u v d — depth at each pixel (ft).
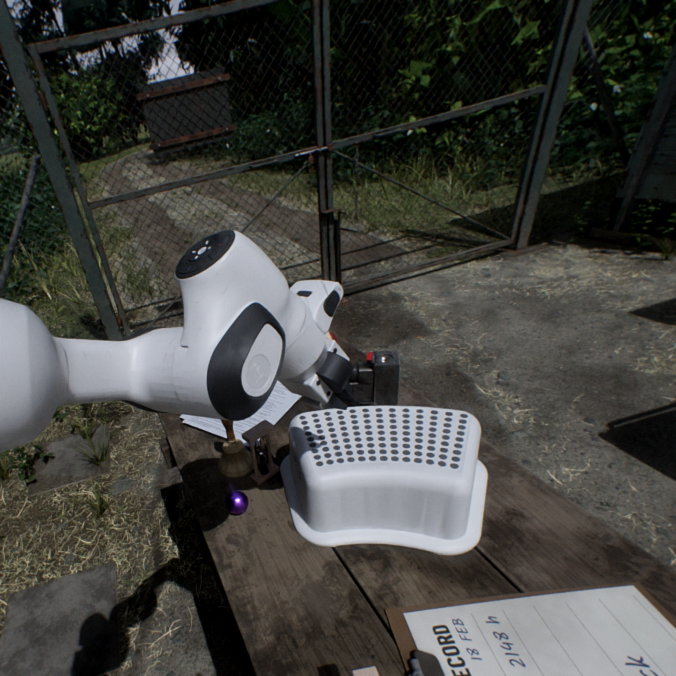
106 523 6.435
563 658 1.744
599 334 7.900
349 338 9.466
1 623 5.405
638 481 5.366
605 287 9.168
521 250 11.450
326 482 2.204
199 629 4.877
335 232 10.120
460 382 7.539
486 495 2.435
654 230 10.082
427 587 2.081
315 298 1.644
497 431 6.451
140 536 6.118
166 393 1.440
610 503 5.193
